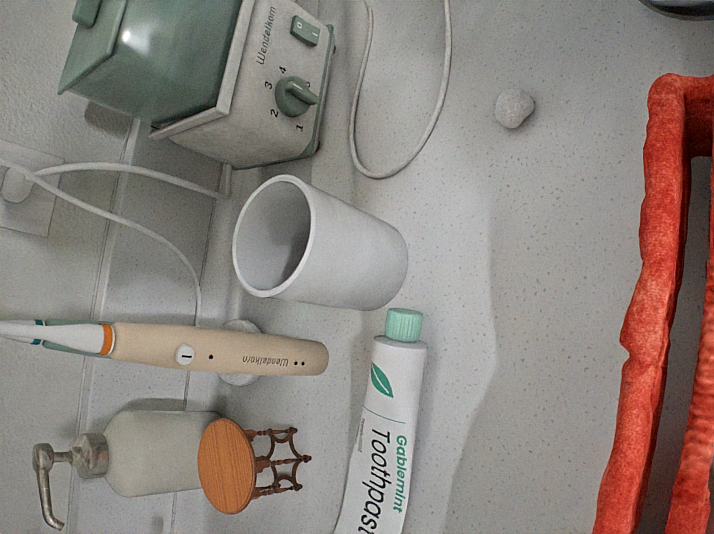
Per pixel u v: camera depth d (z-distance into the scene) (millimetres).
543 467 246
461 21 335
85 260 404
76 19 280
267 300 410
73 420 393
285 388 378
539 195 277
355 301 307
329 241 262
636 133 246
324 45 394
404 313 286
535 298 269
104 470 326
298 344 335
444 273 309
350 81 396
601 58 265
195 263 472
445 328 302
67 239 390
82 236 401
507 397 268
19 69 350
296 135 373
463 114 321
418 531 284
